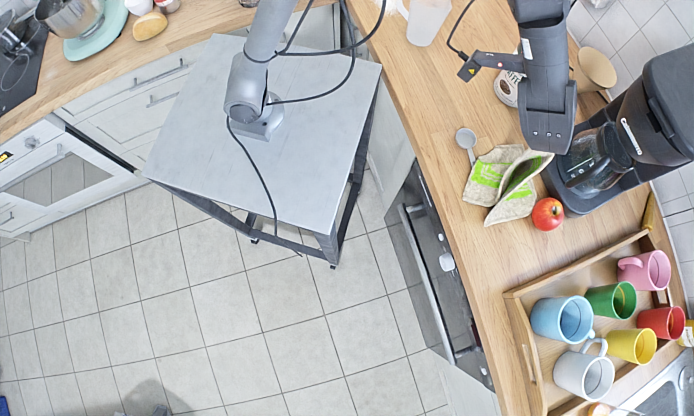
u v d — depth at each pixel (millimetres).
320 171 611
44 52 773
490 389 661
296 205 596
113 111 941
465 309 717
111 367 1391
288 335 1433
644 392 508
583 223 611
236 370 1396
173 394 1364
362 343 1419
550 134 417
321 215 591
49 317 1446
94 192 1296
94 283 1494
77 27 642
